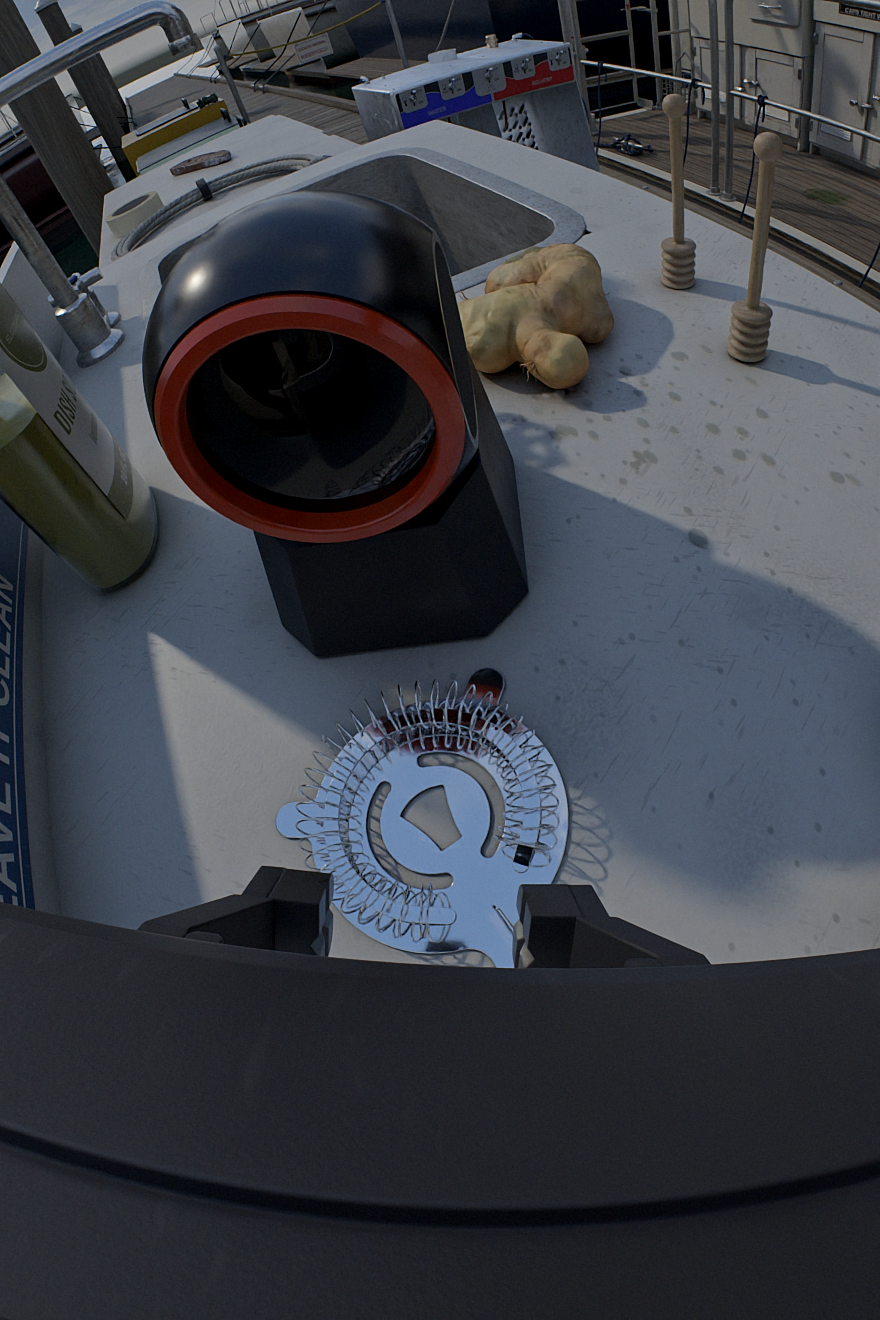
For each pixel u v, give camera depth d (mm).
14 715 241
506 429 283
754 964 71
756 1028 57
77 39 278
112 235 981
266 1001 61
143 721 248
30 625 287
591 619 221
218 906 99
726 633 205
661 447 256
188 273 134
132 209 913
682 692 199
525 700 212
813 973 66
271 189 598
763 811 173
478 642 228
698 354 282
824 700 184
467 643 229
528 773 193
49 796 241
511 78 1036
